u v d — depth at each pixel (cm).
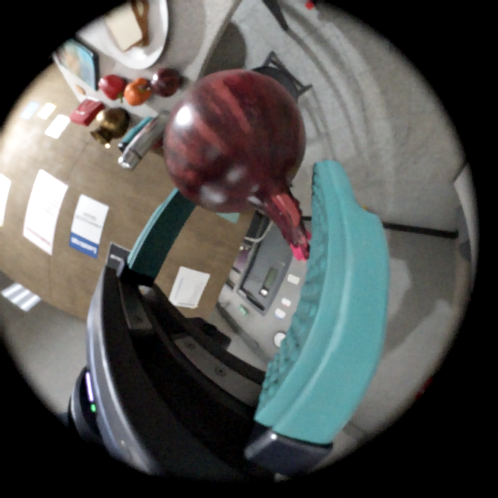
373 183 43.4
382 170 28.8
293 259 170.0
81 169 20.2
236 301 230.1
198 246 63.8
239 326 189.2
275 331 131.9
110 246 36.4
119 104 12.8
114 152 29.2
